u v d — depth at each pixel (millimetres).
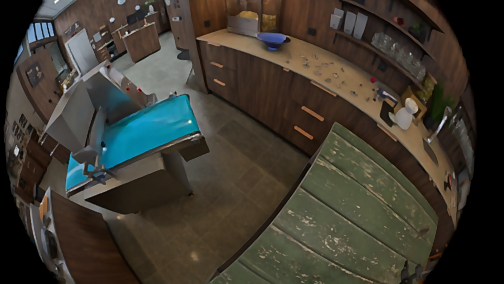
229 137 1735
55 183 1113
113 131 861
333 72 953
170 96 1019
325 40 1185
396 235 349
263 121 1659
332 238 464
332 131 817
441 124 342
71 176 601
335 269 362
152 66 3077
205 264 927
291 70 969
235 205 1276
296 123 1301
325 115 1009
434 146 470
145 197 928
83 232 524
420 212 345
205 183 1410
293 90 1098
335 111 920
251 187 1378
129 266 772
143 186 810
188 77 2394
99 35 3084
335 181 631
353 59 1085
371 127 743
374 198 535
